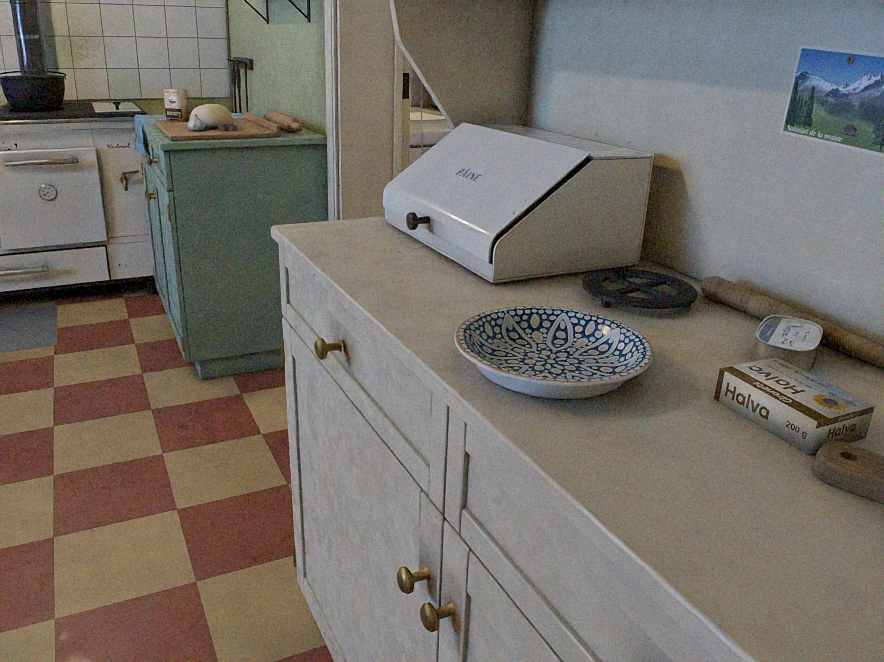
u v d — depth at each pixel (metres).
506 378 0.664
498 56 1.288
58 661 1.388
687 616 0.424
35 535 1.740
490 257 1.000
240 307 2.536
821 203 0.835
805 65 0.826
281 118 2.581
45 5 3.291
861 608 0.421
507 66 1.303
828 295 0.844
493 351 0.750
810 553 0.468
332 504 1.188
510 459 0.592
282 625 1.509
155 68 3.608
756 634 0.400
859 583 0.441
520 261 0.975
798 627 0.406
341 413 1.043
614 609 0.516
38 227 3.032
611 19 1.111
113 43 3.479
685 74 0.994
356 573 1.118
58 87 3.055
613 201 1.012
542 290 0.961
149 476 2.001
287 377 1.322
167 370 2.639
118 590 1.581
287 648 1.451
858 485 0.529
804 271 0.869
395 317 0.848
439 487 0.756
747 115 0.911
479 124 1.319
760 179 0.908
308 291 1.136
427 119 3.124
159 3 3.509
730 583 0.440
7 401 2.369
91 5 3.378
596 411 0.646
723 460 0.575
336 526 1.186
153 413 2.336
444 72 1.252
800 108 0.841
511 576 0.640
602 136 1.171
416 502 0.824
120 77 3.546
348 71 2.316
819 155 0.828
